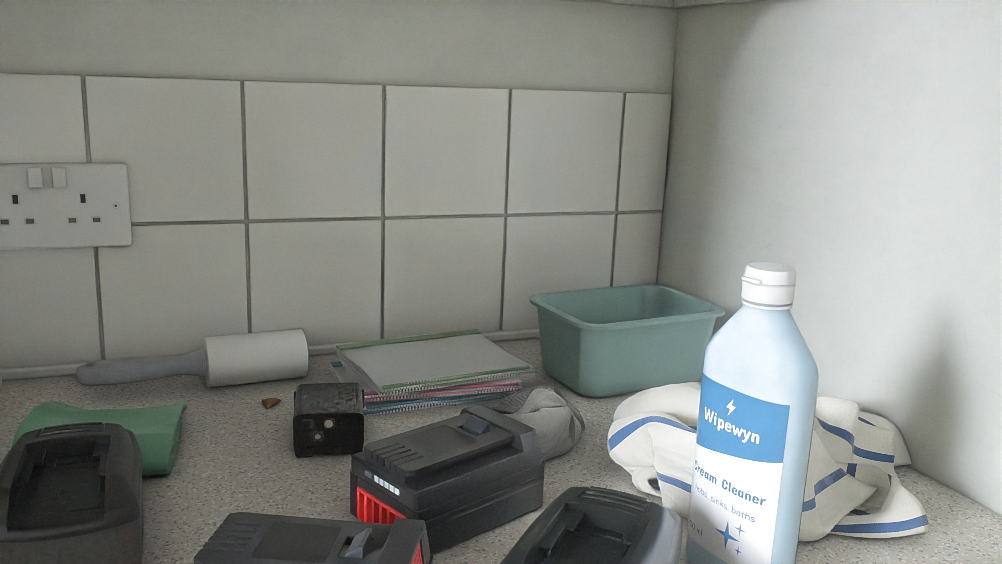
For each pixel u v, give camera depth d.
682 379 0.948
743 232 0.986
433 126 0.998
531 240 1.076
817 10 0.859
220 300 0.958
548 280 1.097
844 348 0.848
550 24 1.031
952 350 0.731
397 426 0.817
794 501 0.541
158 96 0.888
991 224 0.690
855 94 0.818
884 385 0.802
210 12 0.897
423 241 1.026
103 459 0.588
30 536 0.518
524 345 1.075
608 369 0.895
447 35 0.990
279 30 0.925
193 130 0.907
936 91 0.733
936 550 0.634
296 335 0.918
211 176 0.924
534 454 0.656
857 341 0.831
